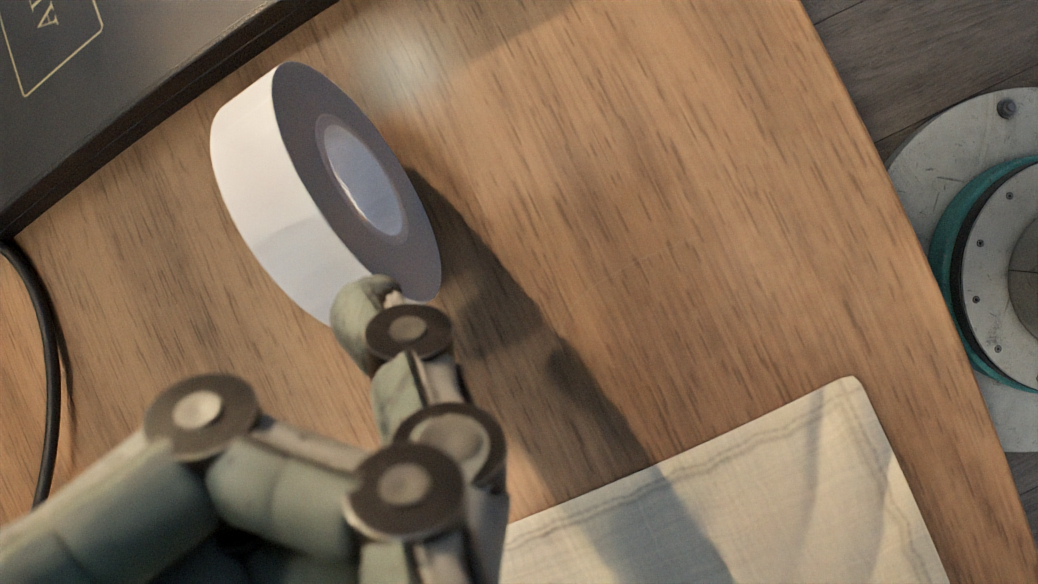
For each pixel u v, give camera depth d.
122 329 0.242
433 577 0.067
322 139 0.163
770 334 0.191
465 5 0.203
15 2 0.220
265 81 0.153
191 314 0.234
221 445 0.076
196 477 0.075
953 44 0.826
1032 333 0.706
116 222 0.238
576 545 0.208
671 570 0.202
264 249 0.146
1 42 0.222
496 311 0.208
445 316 0.125
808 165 0.185
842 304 0.186
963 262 0.724
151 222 0.235
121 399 0.244
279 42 0.218
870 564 0.188
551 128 0.200
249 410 0.081
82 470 0.253
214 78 0.220
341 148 0.186
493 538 0.092
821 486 0.190
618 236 0.198
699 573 0.200
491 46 0.202
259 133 0.144
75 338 0.248
